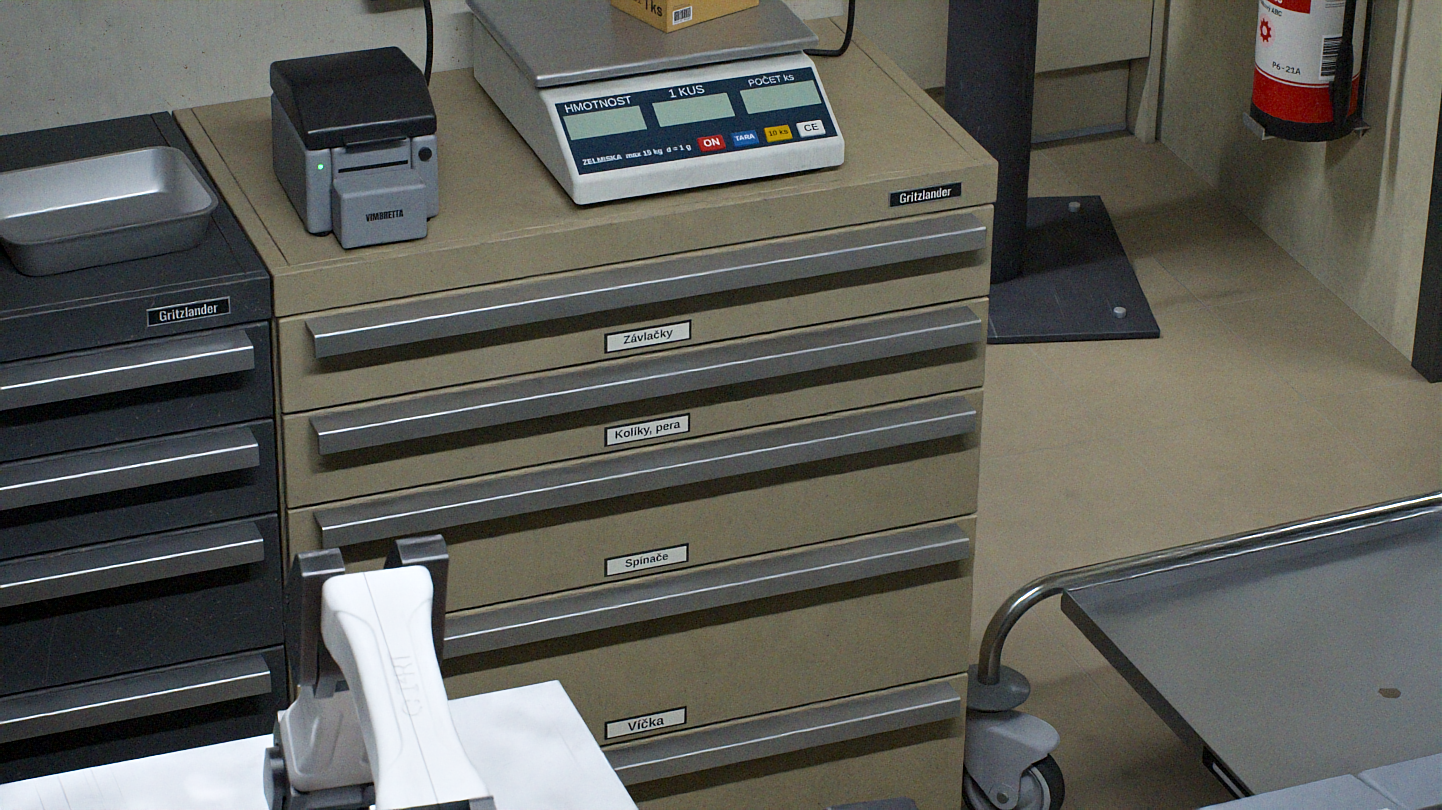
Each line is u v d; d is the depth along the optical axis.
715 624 3.910
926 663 4.037
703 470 3.773
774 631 3.942
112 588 3.624
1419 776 2.599
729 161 3.689
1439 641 4.211
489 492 3.705
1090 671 4.658
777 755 4.020
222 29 3.840
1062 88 5.984
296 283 3.548
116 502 3.582
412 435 3.629
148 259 3.560
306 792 2.544
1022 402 5.259
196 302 3.516
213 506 3.623
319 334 3.543
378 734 2.192
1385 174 5.364
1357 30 5.259
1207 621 4.242
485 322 3.601
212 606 3.675
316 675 2.342
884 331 3.789
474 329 3.600
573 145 3.657
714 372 3.724
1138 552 4.909
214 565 3.614
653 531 3.827
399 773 2.168
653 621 3.879
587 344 3.695
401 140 3.586
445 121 3.841
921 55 5.781
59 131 3.809
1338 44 5.246
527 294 3.620
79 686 3.661
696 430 3.789
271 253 3.575
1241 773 3.978
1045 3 5.820
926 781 4.113
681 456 3.773
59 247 3.509
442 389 3.661
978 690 4.260
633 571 3.839
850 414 3.850
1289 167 5.632
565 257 3.643
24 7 3.748
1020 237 5.537
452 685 3.823
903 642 4.012
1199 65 5.853
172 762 2.792
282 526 3.682
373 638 2.238
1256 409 5.252
